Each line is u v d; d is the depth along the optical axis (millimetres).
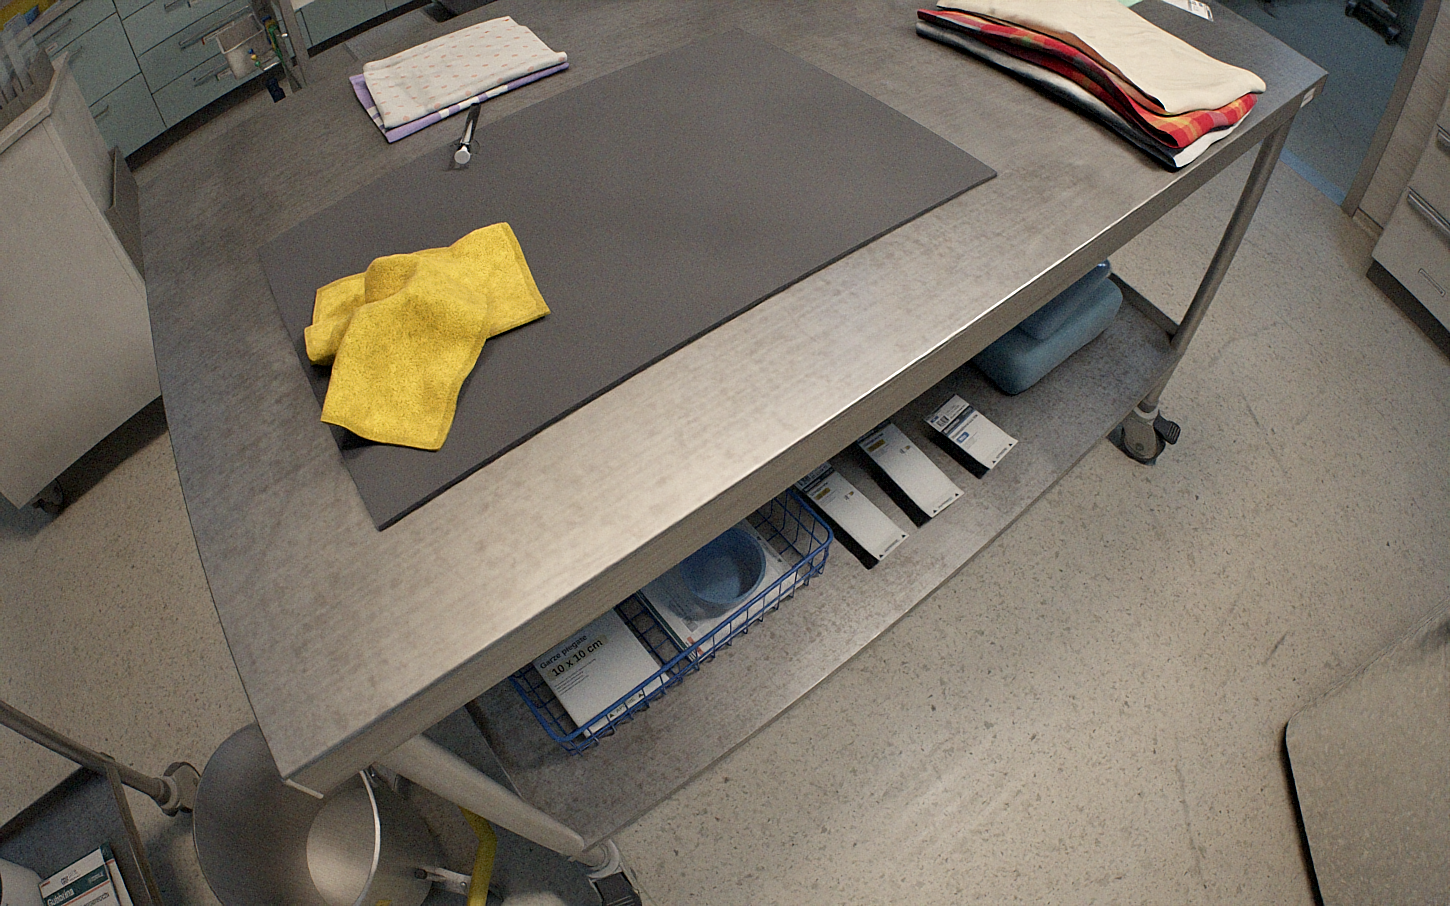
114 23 1865
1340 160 2145
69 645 1258
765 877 1046
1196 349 1581
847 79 580
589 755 877
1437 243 1399
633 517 362
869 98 554
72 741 773
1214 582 1258
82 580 1352
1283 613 1205
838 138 521
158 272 504
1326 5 3501
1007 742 1138
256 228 518
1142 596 1258
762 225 467
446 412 393
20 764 1085
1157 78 574
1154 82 563
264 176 562
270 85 1495
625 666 922
